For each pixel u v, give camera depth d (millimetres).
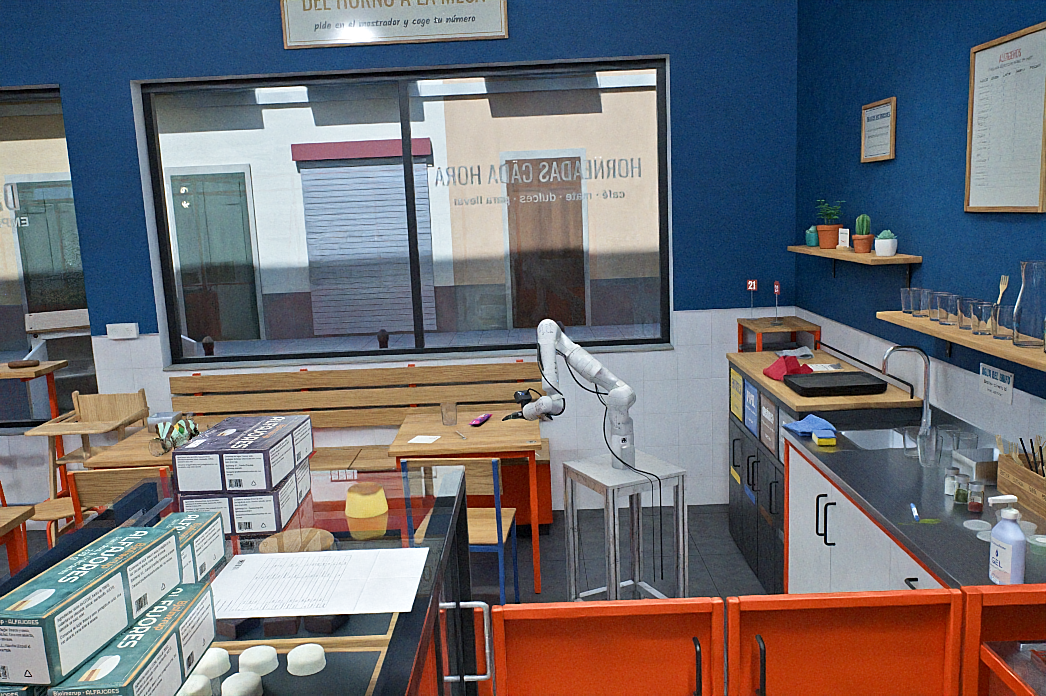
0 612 828
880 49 3631
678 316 4996
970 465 2600
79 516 3555
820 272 4511
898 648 1787
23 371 4739
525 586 4172
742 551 4415
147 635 921
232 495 1387
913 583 2263
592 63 4892
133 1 4743
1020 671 1628
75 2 4748
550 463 5152
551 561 4452
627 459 3493
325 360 5089
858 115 3903
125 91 4824
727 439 5114
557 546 4644
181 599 1006
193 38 4772
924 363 3083
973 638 1752
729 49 4746
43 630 815
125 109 4840
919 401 3346
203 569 1232
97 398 4935
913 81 3334
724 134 4822
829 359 4249
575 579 3701
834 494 2849
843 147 4106
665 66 4890
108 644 905
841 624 1779
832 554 2894
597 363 3539
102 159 4887
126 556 953
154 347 5065
